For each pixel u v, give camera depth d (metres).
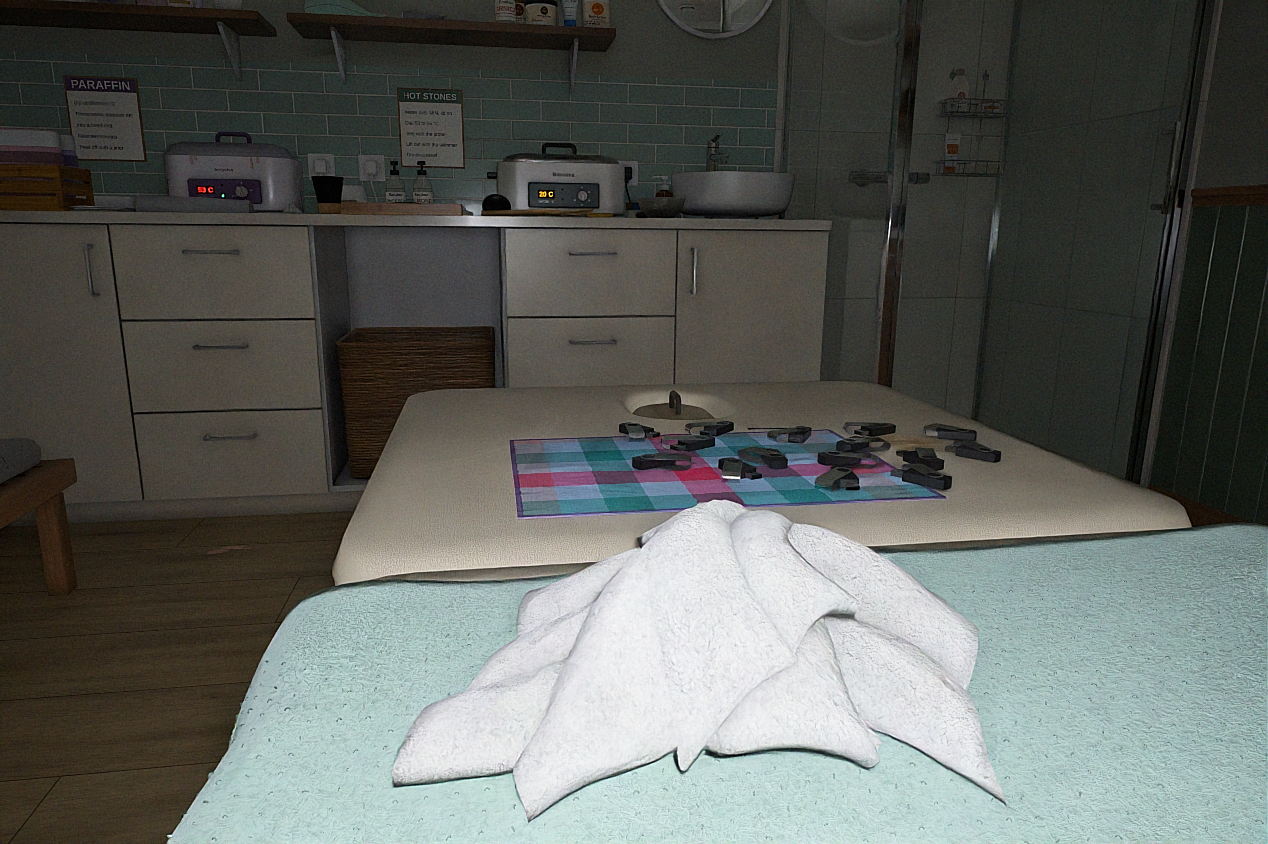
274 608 1.873
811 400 1.117
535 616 0.430
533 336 2.428
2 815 1.208
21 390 2.231
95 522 2.407
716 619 0.336
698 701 0.323
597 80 2.815
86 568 2.083
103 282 2.205
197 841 0.301
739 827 0.309
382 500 0.694
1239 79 2.153
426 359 2.456
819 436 0.914
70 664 1.626
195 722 1.439
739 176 2.476
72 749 1.362
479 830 0.306
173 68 2.597
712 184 2.501
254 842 0.298
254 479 2.387
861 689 0.360
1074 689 0.405
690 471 0.776
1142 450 2.475
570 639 0.386
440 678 0.410
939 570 0.543
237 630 1.769
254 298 2.277
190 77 2.611
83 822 1.195
